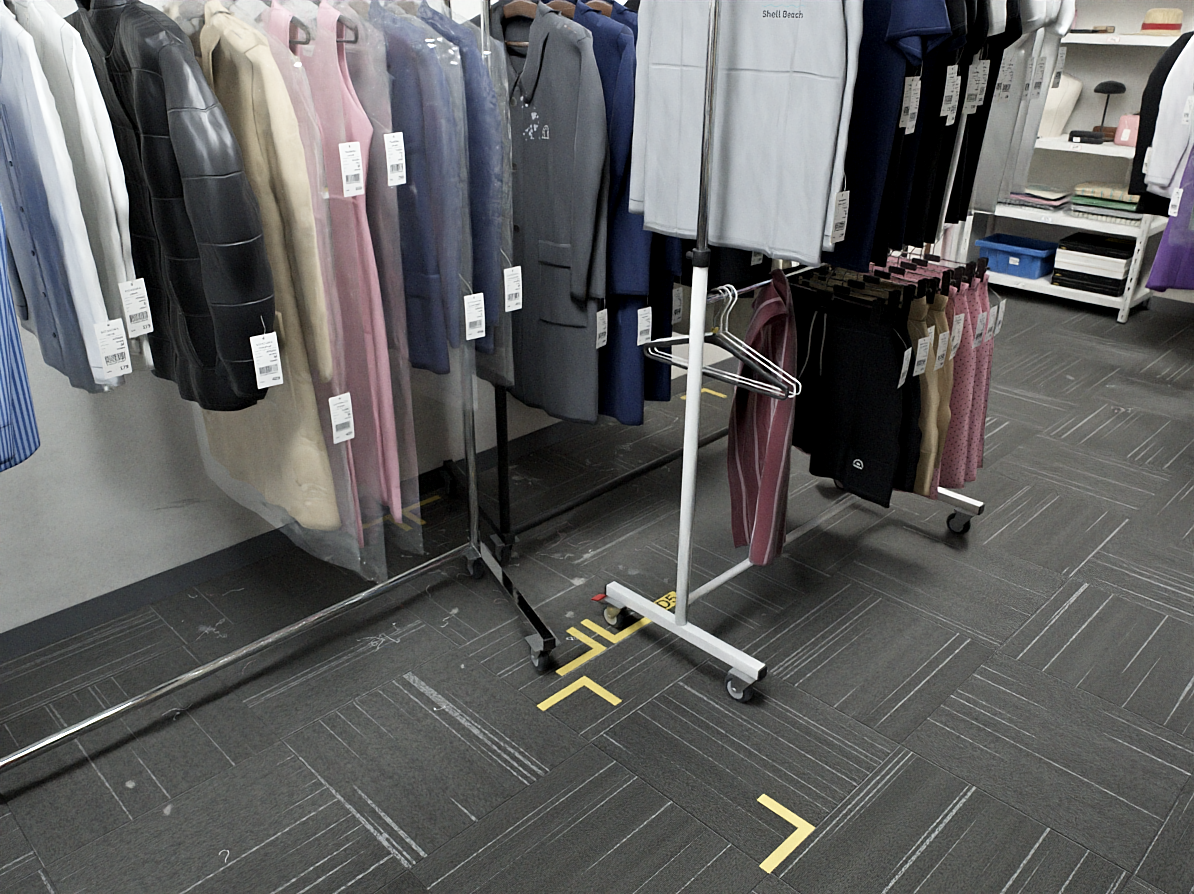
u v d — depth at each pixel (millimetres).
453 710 2275
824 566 2870
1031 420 3889
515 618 2615
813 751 2163
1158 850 1919
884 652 2494
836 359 2426
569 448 3605
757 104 1876
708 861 1884
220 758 2125
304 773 2086
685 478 2201
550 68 2250
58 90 1549
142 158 1646
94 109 1510
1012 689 2365
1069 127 5335
